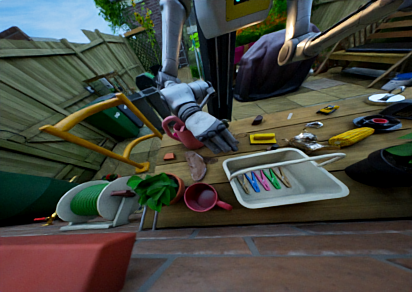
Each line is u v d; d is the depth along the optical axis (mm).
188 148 461
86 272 70
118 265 86
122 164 1775
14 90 1172
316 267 89
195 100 245
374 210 213
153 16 4394
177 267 105
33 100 1289
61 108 1520
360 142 315
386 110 345
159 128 2031
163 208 311
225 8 361
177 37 359
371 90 1652
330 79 2157
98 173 1753
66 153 1456
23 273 77
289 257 106
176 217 286
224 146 196
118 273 84
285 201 190
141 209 1162
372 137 317
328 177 203
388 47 1502
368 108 396
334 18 2368
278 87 2092
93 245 81
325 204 236
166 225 279
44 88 1454
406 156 184
